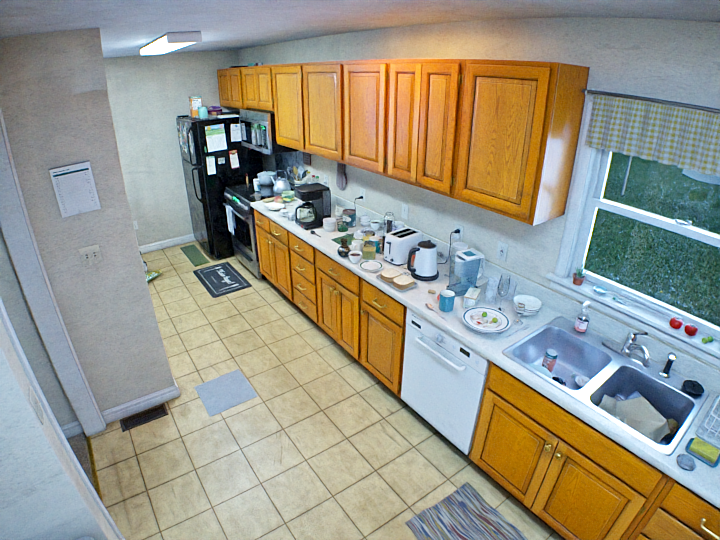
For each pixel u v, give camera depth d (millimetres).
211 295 4247
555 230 2168
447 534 2007
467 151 2127
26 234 1927
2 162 1740
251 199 4179
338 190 3878
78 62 1837
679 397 1641
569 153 1910
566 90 1710
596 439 1562
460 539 1977
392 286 2503
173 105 4777
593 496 1628
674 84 1482
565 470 1737
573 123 1838
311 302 3532
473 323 2109
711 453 1291
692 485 1232
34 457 1170
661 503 1366
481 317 2180
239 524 2059
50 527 1282
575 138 1896
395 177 2689
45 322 2137
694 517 1252
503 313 2186
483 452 2190
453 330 2117
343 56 3263
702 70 1374
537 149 1789
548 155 1804
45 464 1201
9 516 1171
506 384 1916
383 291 2554
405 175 2575
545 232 2223
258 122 3996
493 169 2022
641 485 1422
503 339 2039
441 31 2402
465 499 2189
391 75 2423
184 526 2026
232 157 4619
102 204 2179
